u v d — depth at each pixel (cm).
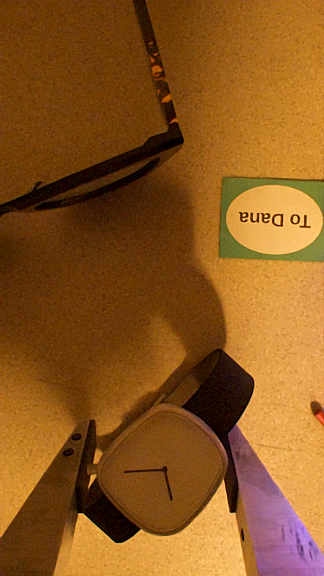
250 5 19.2
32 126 19.2
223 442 15.5
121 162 14.4
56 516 12.4
